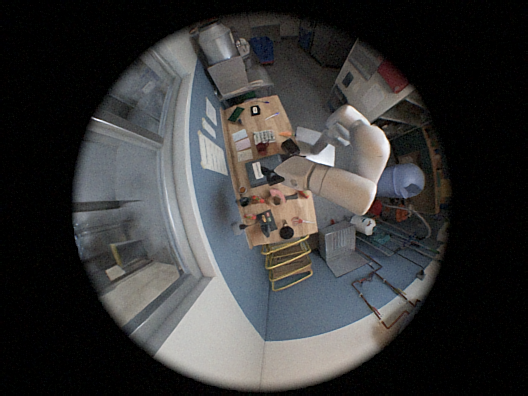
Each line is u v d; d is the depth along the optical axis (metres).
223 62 0.375
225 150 0.762
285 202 0.748
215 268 0.312
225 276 0.382
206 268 0.310
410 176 0.469
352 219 1.340
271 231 0.837
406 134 0.725
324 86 1.309
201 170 0.414
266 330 0.492
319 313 0.528
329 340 0.274
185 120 0.284
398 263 0.489
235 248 0.565
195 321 0.149
